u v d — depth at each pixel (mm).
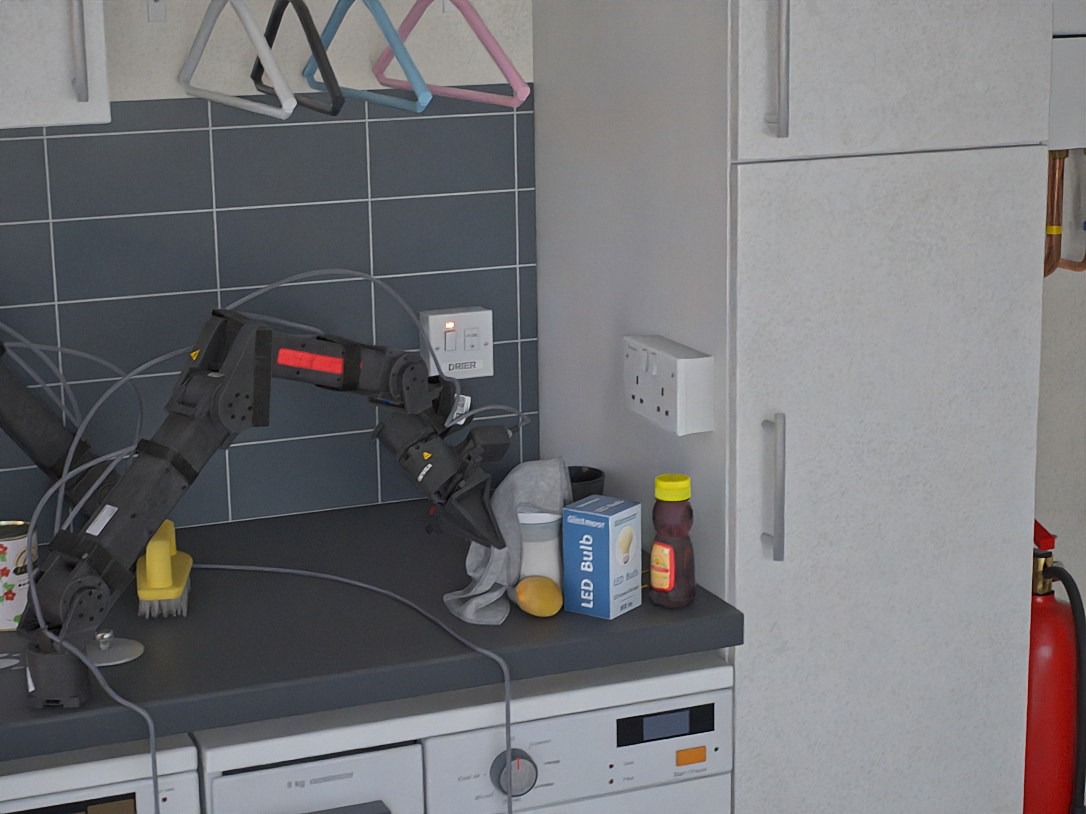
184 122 2663
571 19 2695
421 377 2415
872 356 2424
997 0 2391
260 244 2733
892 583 2499
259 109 2323
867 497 2461
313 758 2282
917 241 2415
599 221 2675
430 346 2451
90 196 2638
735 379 2367
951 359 2466
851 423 2432
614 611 2385
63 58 2269
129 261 2673
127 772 2187
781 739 2484
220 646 2314
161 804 2209
